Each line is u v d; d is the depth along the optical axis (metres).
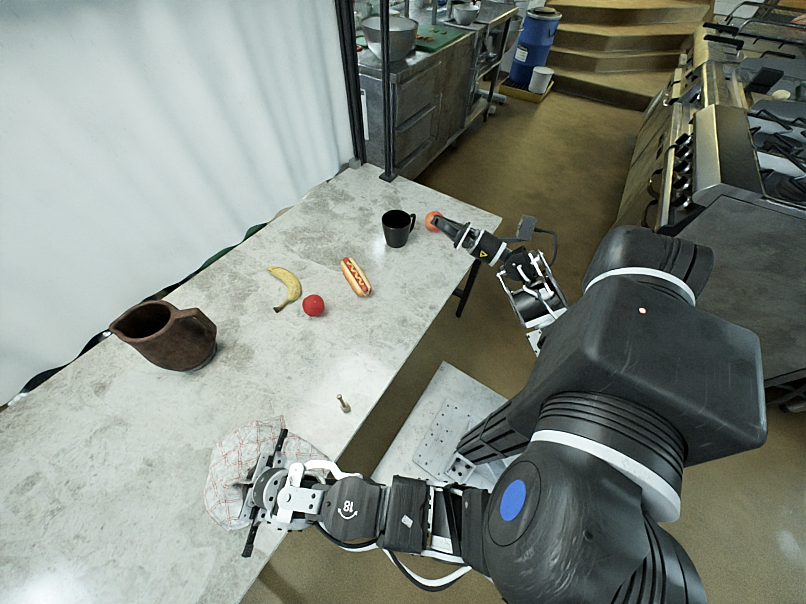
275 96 0.847
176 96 0.658
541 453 0.209
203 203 0.806
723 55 1.809
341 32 0.889
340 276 0.892
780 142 1.185
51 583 0.487
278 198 1.026
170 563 0.507
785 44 2.024
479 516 0.260
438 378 0.974
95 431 0.620
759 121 1.309
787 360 1.260
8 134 0.485
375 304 0.838
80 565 0.501
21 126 0.490
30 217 0.560
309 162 1.071
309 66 0.884
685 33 3.764
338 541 0.360
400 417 1.343
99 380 0.682
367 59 1.505
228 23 0.663
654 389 0.192
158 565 0.504
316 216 1.048
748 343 0.210
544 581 0.152
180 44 0.608
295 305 0.825
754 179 0.982
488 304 1.733
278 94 0.853
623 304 0.226
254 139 0.851
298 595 0.995
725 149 1.097
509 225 2.156
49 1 0.462
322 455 0.599
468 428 0.820
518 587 0.162
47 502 0.548
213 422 0.640
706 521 1.162
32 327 0.626
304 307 0.758
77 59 0.512
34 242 0.576
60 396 0.658
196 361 0.668
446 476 0.803
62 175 0.557
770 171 0.978
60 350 0.678
